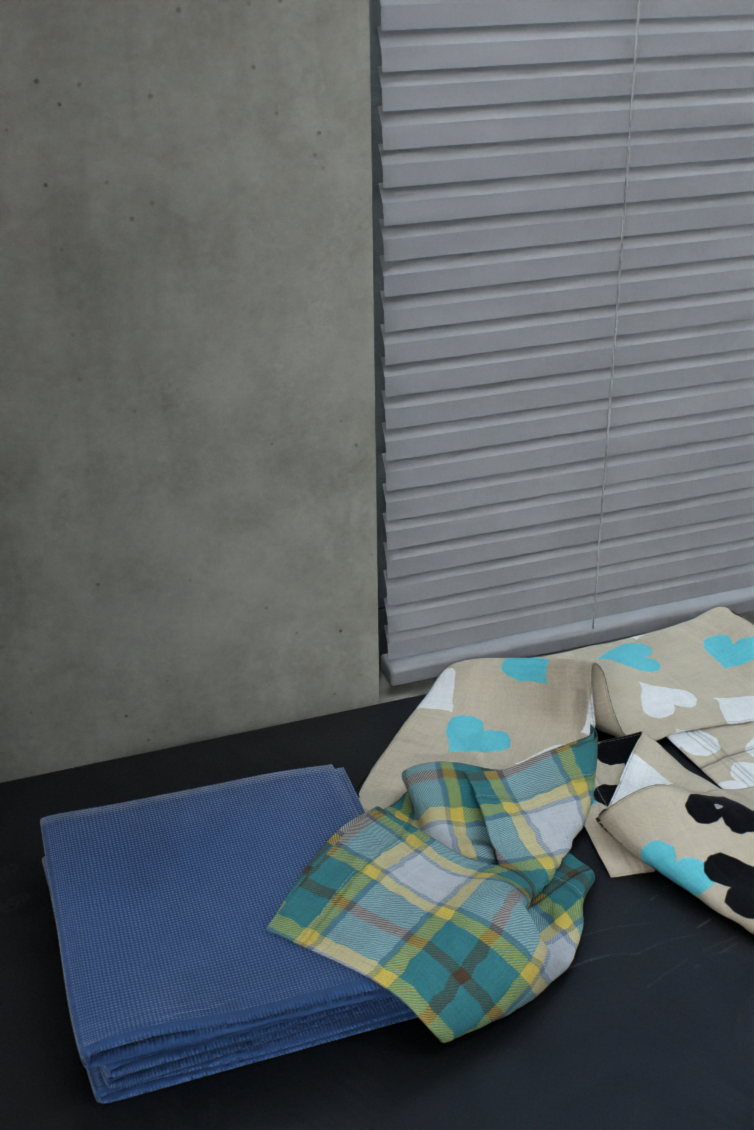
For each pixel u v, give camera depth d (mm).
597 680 798
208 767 792
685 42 766
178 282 702
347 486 794
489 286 801
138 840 672
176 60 650
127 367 714
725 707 832
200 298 710
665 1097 572
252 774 785
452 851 684
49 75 633
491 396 831
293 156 692
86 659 787
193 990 583
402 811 741
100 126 652
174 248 693
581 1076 583
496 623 916
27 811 756
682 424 894
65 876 647
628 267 821
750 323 876
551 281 813
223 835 676
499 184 771
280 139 686
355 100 689
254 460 765
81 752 816
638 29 744
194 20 644
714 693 847
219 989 584
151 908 632
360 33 674
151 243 688
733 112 797
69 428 718
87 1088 581
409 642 898
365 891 630
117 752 825
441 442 834
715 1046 597
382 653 948
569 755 744
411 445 827
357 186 711
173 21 641
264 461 768
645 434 886
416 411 818
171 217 685
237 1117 566
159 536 767
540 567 906
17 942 662
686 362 873
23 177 651
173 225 687
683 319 853
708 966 641
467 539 879
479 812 731
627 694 844
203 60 654
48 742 805
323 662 848
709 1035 603
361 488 798
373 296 819
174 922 624
